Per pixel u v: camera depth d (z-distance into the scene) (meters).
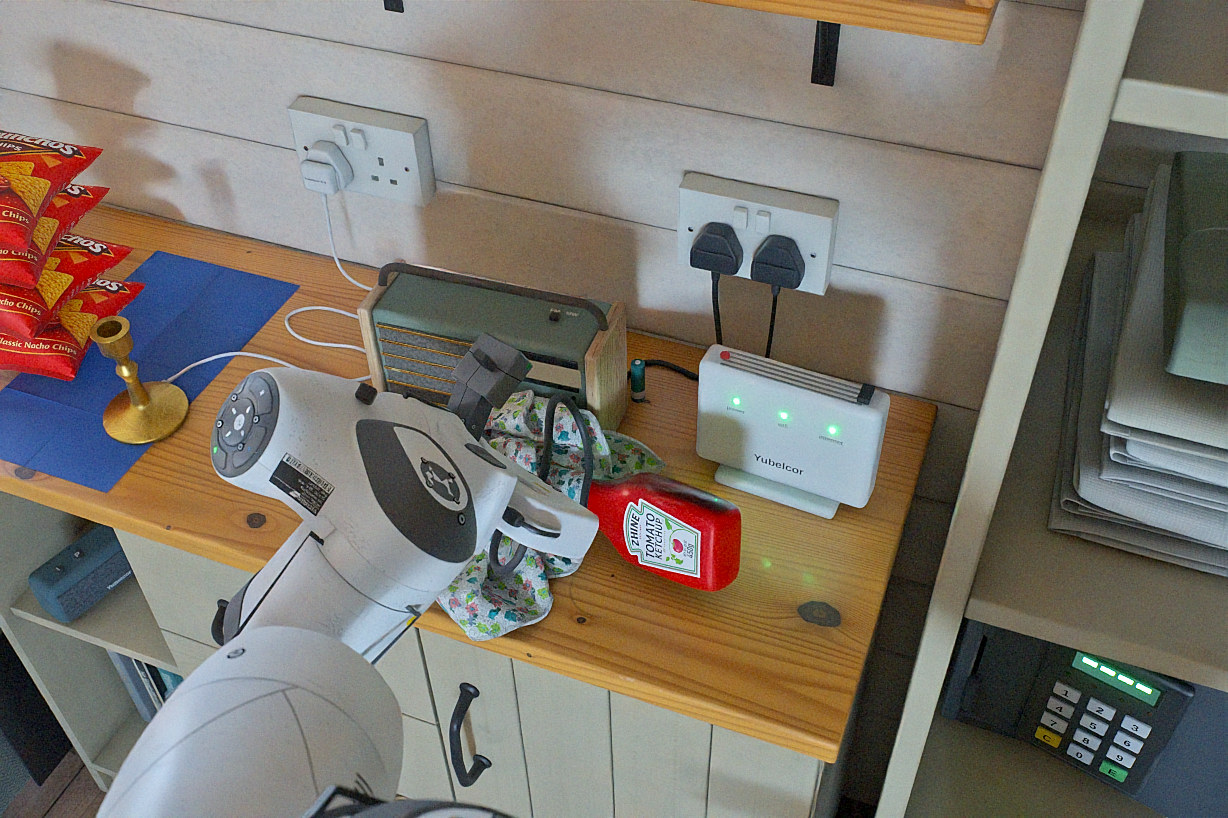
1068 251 0.562
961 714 1.012
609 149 1.176
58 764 1.786
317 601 0.728
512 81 1.166
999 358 0.615
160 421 1.213
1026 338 0.601
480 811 0.427
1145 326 0.758
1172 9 0.546
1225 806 0.892
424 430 0.829
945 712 1.017
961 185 1.062
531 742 1.162
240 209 1.432
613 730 1.089
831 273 1.175
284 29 1.229
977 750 1.001
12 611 1.519
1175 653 0.711
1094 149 0.524
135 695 1.745
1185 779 0.901
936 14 0.775
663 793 1.132
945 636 0.771
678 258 1.191
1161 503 0.736
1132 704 0.876
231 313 1.354
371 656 0.758
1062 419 0.855
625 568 1.083
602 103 1.144
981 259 1.103
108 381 1.275
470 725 1.186
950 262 1.117
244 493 1.156
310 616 0.731
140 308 1.364
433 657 1.124
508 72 1.165
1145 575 0.753
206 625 1.259
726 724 0.987
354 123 1.232
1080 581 0.751
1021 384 0.620
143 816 0.431
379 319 1.136
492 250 1.323
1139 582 0.749
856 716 1.538
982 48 0.975
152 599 1.266
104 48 1.339
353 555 0.719
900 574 1.421
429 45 1.175
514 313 1.125
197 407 1.245
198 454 1.195
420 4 1.147
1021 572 0.757
